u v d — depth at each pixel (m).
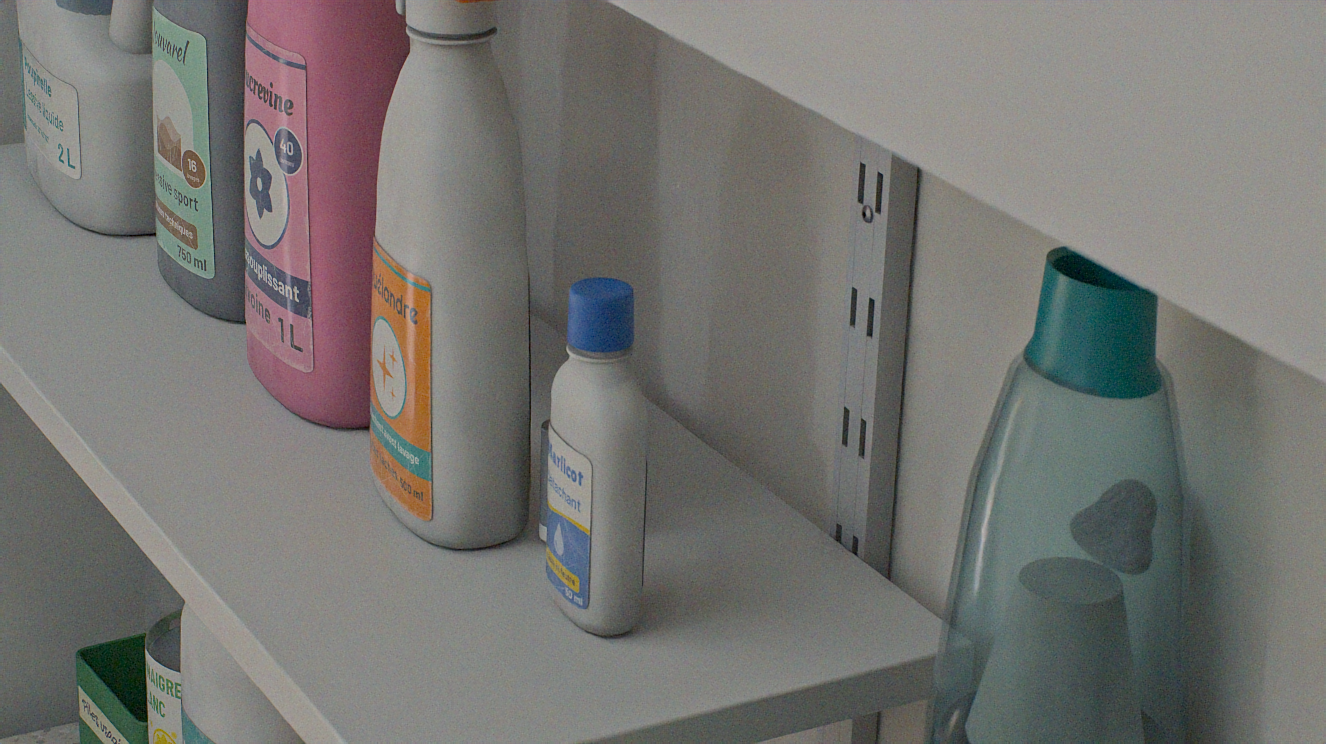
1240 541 0.932
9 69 1.550
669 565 1.103
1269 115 0.536
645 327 1.276
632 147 1.259
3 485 1.637
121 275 1.366
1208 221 0.557
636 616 1.046
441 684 1.011
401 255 1.080
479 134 1.056
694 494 1.163
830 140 1.114
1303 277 0.535
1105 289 0.878
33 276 1.361
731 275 1.200
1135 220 0.577
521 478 1.106
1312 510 0.898
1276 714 0.930
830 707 1.029
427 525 1.105
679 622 1.060
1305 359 0.538
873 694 1.037
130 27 1.377
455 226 1.059
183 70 1.281
